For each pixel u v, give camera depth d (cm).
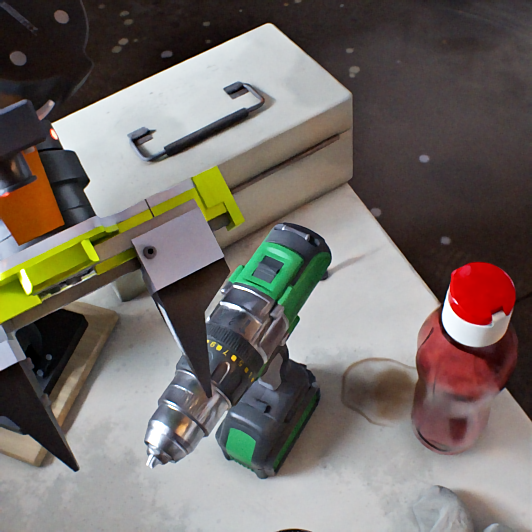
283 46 82.7
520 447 64.8
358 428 67.8
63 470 68.6
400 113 199.7
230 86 78.3
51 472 68.6
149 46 232.5
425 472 64.5
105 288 81.4
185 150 73.9
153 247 32.9
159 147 74.6
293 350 73.8
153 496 66.0
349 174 86.0
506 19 220.3
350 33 224.5
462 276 48.1
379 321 74.7
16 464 69.5
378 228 82.2
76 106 218.0
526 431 65.7
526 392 145.5
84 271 33.9
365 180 185.8
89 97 219.9
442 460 65.0
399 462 65.3
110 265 33.7
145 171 72.7
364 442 66.9
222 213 35.2
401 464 65.2
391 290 76.8
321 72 79.0
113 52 232.8
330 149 80.6
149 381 73.5
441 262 167.5
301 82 78.4
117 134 76.7
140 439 69.7
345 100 76.2
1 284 31.8
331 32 225.9
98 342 75.3
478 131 192.1
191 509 64.9
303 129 75.7
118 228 33.8
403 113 199.6
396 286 77.1
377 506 63.1
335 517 63.0
